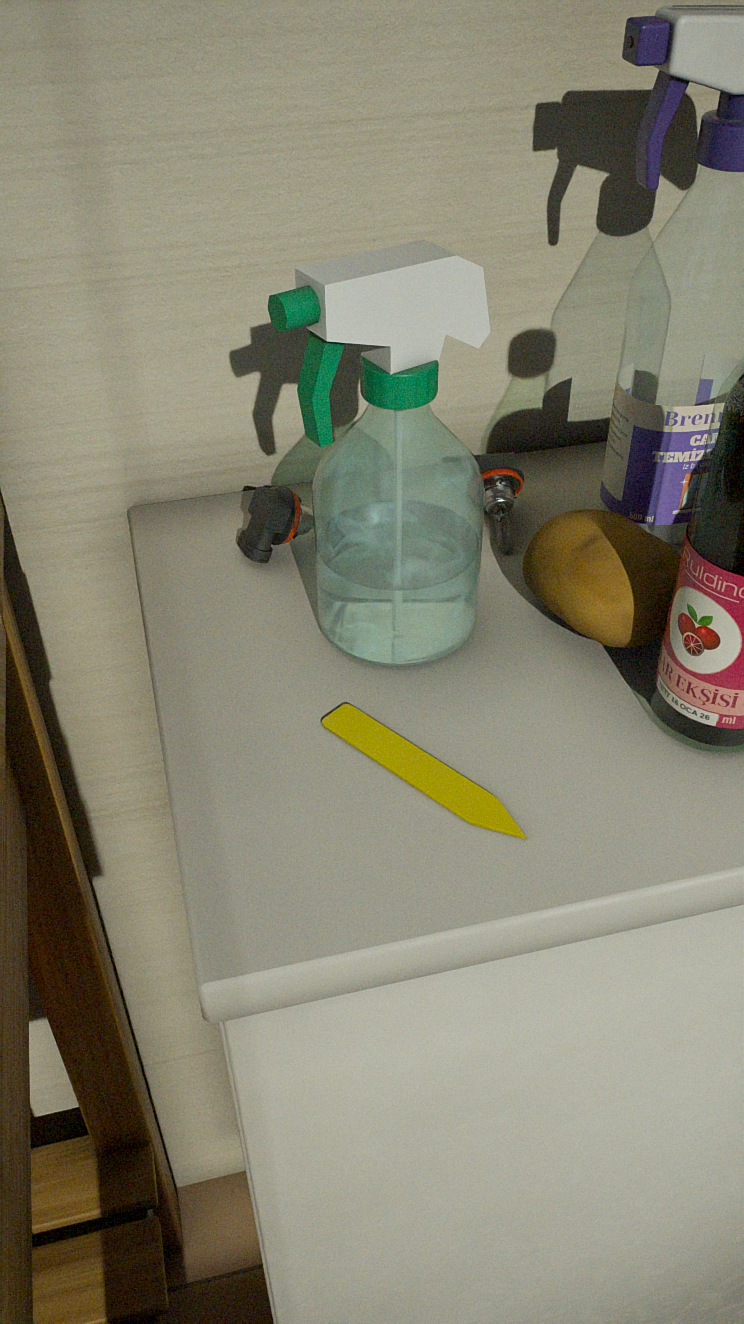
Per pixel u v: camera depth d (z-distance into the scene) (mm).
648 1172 611
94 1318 873
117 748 765
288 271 583
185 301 580
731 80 464
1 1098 473
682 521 592
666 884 429
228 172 545
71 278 558
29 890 740
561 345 651
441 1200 568
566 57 550
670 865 436
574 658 533
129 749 768
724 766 477
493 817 453
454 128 558
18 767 670
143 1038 991
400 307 438
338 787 470
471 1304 673
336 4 510
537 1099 523
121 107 515
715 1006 508
